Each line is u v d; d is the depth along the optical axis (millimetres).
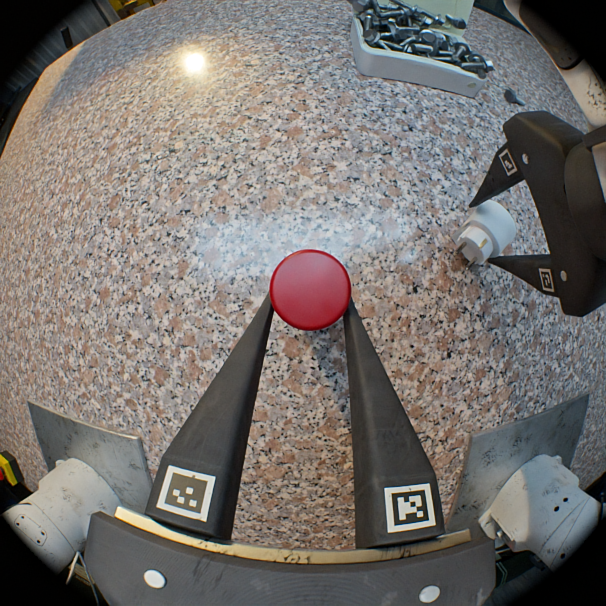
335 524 285
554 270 111
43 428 290
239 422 87
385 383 107
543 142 78
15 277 308
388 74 287
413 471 71
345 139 297
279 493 288
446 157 293
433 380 288
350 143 296
